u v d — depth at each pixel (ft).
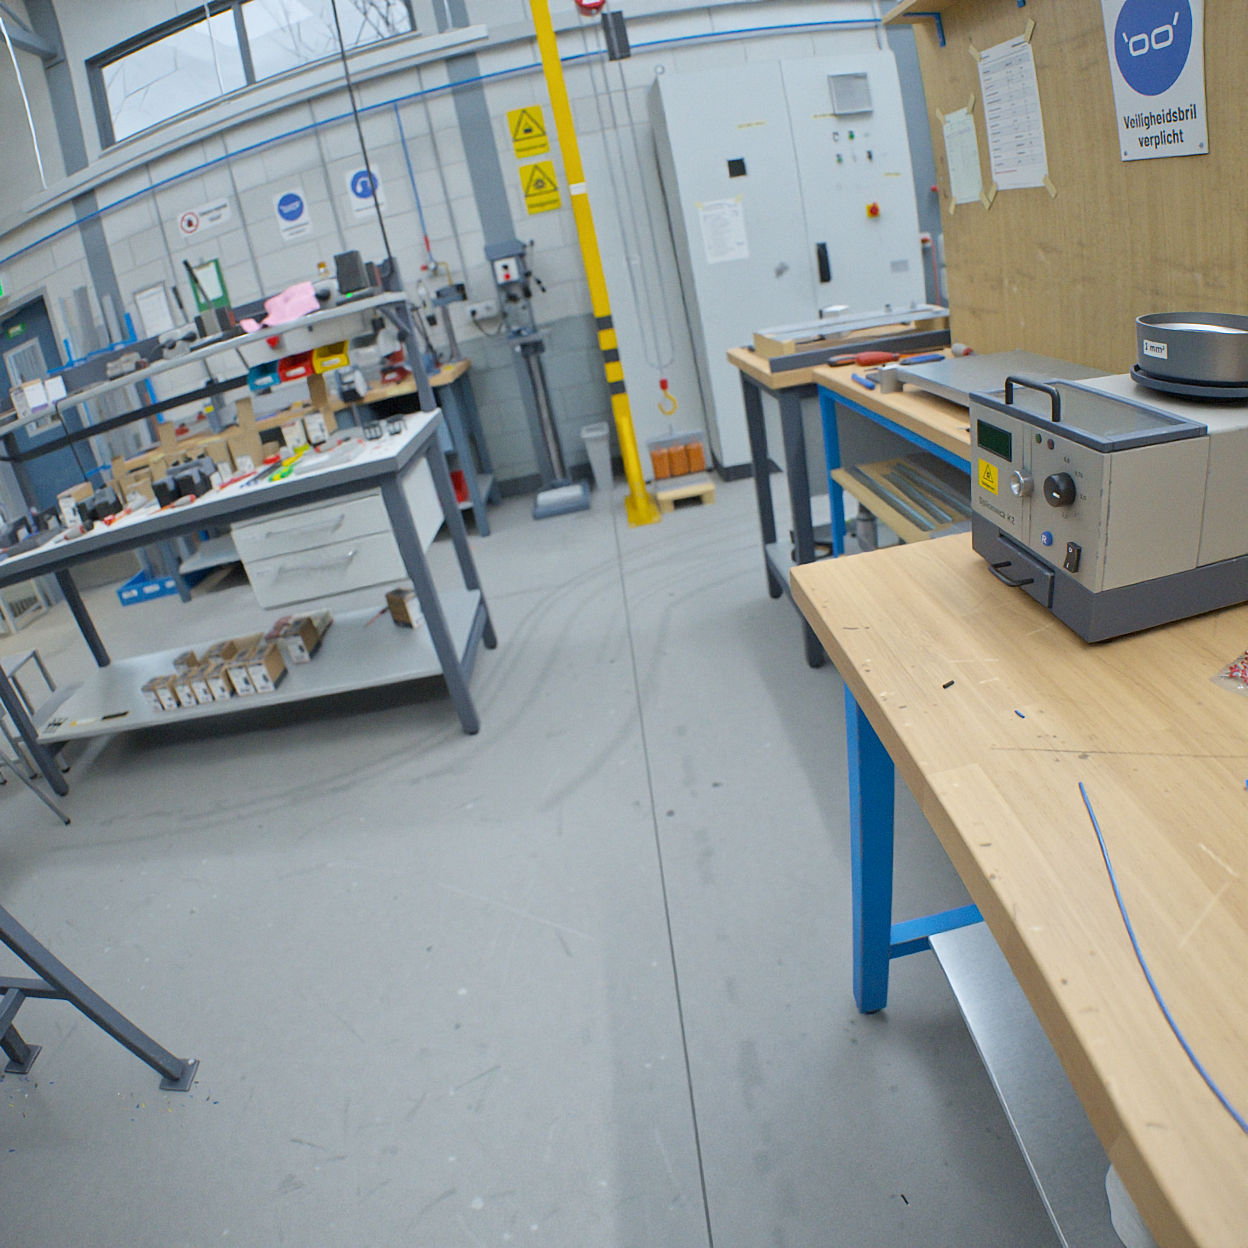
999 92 3.925
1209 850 1.236
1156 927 1.131
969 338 5.381
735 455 12.676
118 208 11.989
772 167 10.711
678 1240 2.821
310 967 4.823
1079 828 1.405
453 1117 3.636
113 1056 4.122
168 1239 2.919
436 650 6.837
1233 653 1.757
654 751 6.467
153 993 4.683
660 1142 3.336
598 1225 2.955
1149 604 1.876
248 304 7.192
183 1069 4.008
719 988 4.169
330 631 8.311
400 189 12.374
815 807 5.418
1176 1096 0.843
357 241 12.716
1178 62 2.422
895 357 5.440
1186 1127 0.798
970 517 4.606
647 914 4.817
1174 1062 0.893
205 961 4.964
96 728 7.169
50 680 8.819
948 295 5.537
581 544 11.601
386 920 5.163
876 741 2.931
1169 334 1.854
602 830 5.671
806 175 10.769
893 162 10.684
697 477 12.344
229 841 6.323
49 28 10.192
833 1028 3.751
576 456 14.644
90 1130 3.544
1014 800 1.530
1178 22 2.338
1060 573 2.013
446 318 12.981
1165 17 2.391
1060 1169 2.203
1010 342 4.791
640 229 12.618
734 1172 3.105
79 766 8.105
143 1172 3.290
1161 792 1.417
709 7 11.164
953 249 5.238
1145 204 3.026
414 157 12.147
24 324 13.165
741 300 11.585
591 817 5.835
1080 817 1.431
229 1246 2.894
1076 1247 1.930
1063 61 3.203
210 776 7.416
